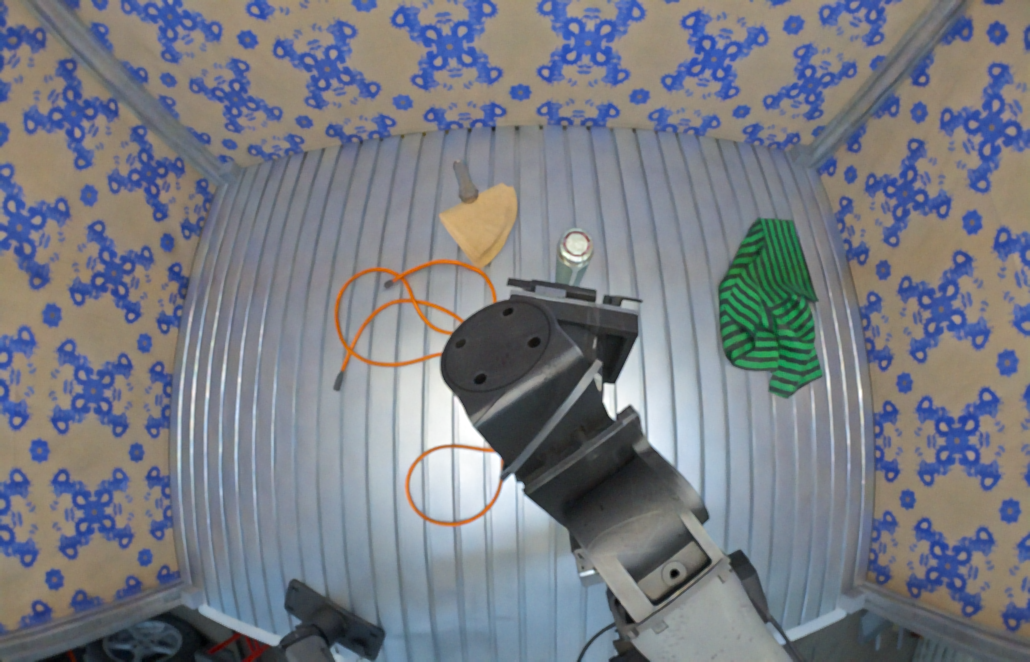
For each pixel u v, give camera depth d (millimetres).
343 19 366
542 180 616
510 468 150
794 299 516
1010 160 168
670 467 161
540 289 268
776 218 596
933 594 245
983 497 216
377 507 475
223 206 613
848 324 542
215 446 490
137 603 272
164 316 505
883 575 372
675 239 574
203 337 540
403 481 486
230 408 508
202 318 550
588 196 594
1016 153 154
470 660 413
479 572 453
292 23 346
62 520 199
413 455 495
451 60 475
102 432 328
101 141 290
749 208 592
